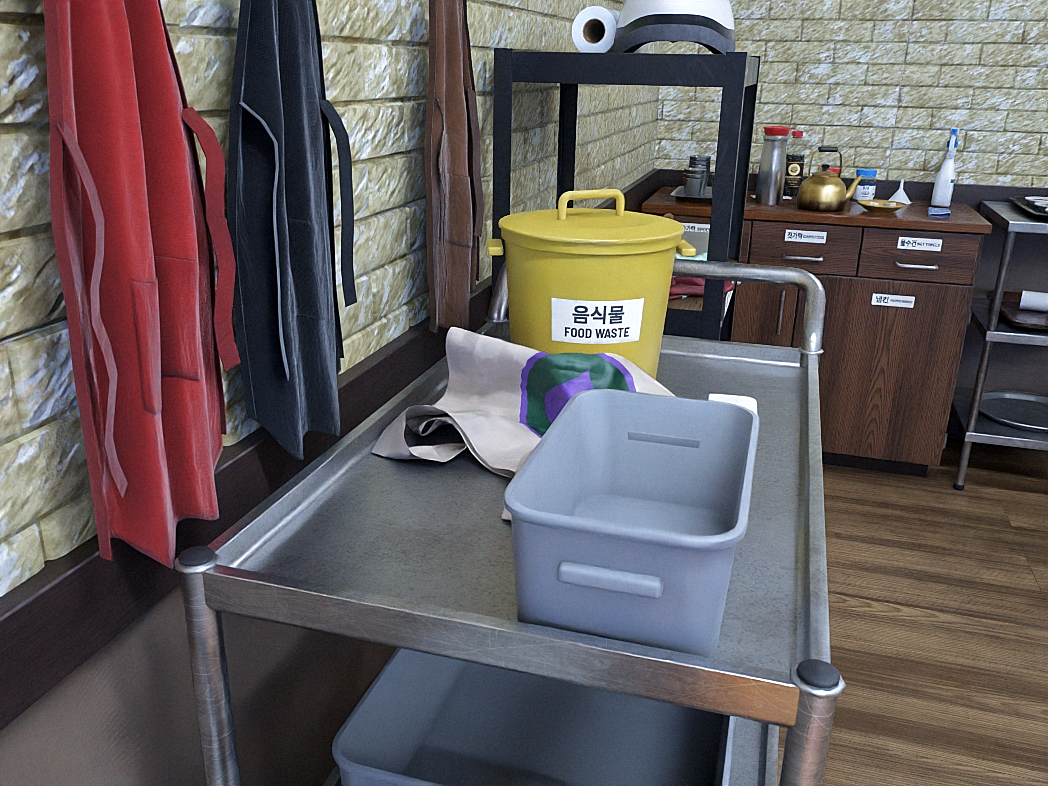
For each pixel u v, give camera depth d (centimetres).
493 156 144.3
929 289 273.3
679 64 132.1
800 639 60.9
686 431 75.9
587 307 99.1
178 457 71.8
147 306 63.5
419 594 65.4
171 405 70.3
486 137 150.9
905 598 230.1
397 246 119.4
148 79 62.9
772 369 115.8
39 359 63.2
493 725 102.8
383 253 115.5
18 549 63.4
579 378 91.2
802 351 115.3
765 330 291.6
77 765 71.6
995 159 299.7
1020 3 283.6
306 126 82.2
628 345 102.0
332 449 84.0
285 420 85.4
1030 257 306.0
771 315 289.5
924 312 275.9
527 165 175.5
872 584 236.1
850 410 292.1
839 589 233.5
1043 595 232.6
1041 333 271.2
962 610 225.4
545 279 99.4
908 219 267.9
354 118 103.8
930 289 273.3
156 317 64.6
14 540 63.4
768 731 100.1
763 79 312.0
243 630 93.4
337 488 81.3
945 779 171.5
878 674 200.9
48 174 62.0
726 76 130.6
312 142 83.6
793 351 116.4
